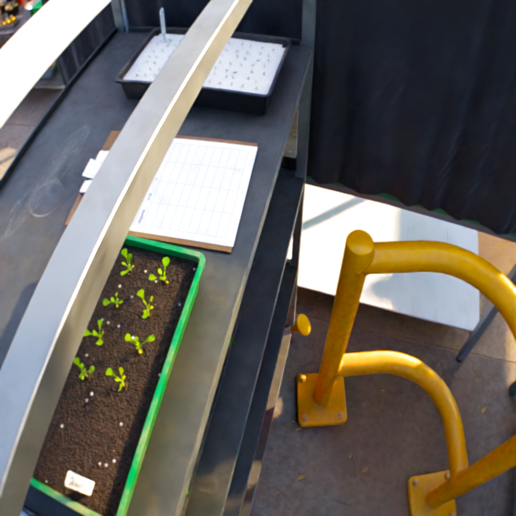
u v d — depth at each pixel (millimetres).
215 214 738
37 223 747
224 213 738
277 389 1890
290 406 2010
